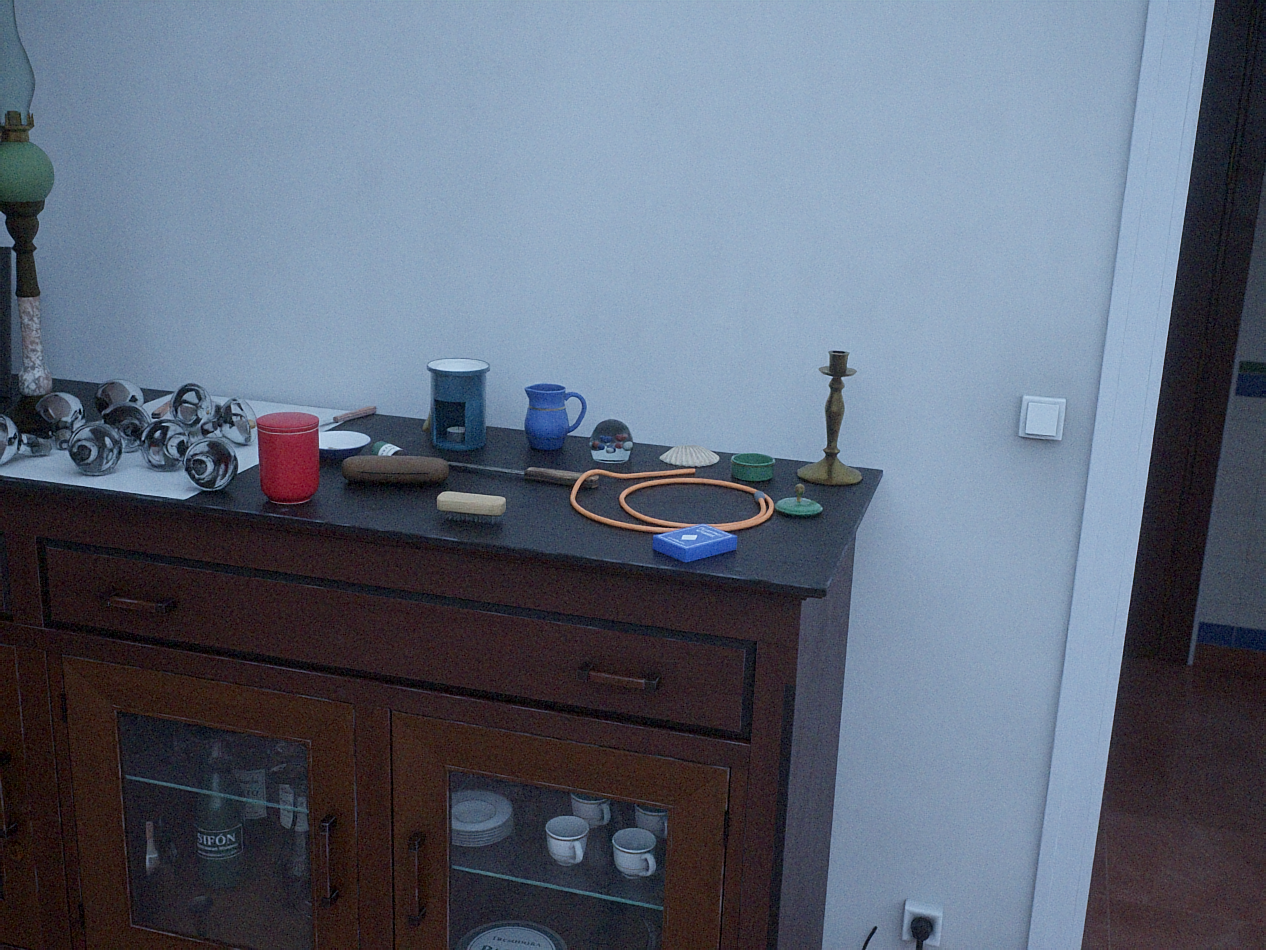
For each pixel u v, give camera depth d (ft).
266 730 7.080
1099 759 7.760
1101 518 7.390
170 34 8.225
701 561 6.148
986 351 7.372
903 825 8.202
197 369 8.759
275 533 6.719
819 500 7.048
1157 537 14.217
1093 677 7.621
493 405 8.252
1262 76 12.841
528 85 7.699
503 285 8.041
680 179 7.595
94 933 7.736
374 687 6.785
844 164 7.331
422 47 7.814
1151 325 7.074
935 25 7.032
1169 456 13.981
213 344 8.681
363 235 8.207
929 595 7.800
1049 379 7.318
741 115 7.416
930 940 8.225
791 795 6.422
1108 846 11.036
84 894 7.675
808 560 6.205
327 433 7.656
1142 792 11.875
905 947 8.402
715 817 6.454
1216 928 10.030
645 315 7.848
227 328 8.624
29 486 6.919
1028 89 6.987
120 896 7.643
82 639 7.215
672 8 7.375
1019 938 8.178
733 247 7.609
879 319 7.487
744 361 7.755
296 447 6.609
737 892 6.524
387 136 8.007
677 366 7.872
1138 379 7.158
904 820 8.192
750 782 6.347
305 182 8.225
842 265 7.469
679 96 7.482
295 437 6.595
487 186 7.915
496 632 6.525
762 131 7.407
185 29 8.190
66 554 7.113
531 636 6.478
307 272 8.372
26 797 7.613
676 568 6.059
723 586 6.108
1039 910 8.038
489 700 6.640
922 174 7.234
